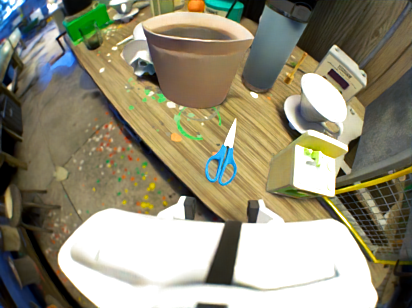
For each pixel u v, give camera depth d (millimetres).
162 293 51
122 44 396
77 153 1104
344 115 237
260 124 333
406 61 174
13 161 753
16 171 921
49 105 1227
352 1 196
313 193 219
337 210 250
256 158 306
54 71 1412
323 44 407
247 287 61
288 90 380
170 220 108
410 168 87
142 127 305
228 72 248
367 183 159
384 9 122
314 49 451
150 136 301
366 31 240
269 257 75
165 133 306
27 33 1711
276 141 323
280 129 335
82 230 78
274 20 188
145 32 191
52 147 1085
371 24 206
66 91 1303
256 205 141
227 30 223
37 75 1385
